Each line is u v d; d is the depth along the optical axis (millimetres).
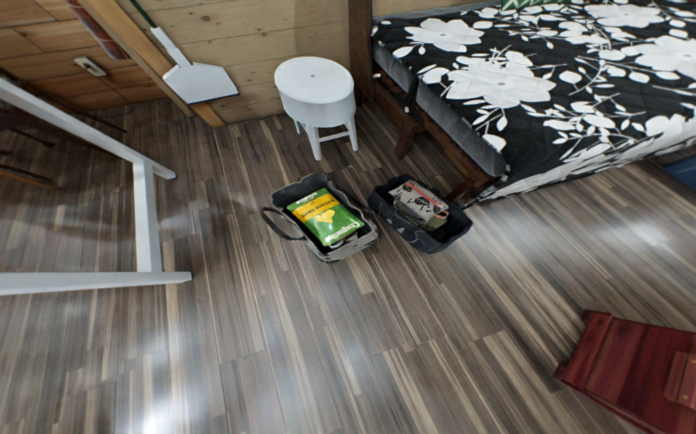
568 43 889
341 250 786
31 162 1341
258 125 1481
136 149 1385
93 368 829
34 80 1317
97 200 1200
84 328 895
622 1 1081
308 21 1041
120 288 971
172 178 1249
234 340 868
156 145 1400
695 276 969
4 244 1079
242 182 1249
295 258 1028
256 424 747
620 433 726
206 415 760
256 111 1455
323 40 1143
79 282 577
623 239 1056
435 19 990
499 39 911
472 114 686
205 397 783
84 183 1258
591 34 924
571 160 690
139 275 745
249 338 871
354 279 978
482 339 861
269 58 1154
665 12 1017
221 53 1068
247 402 775
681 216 1113
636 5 1058
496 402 768
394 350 846
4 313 926
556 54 850
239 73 1184
